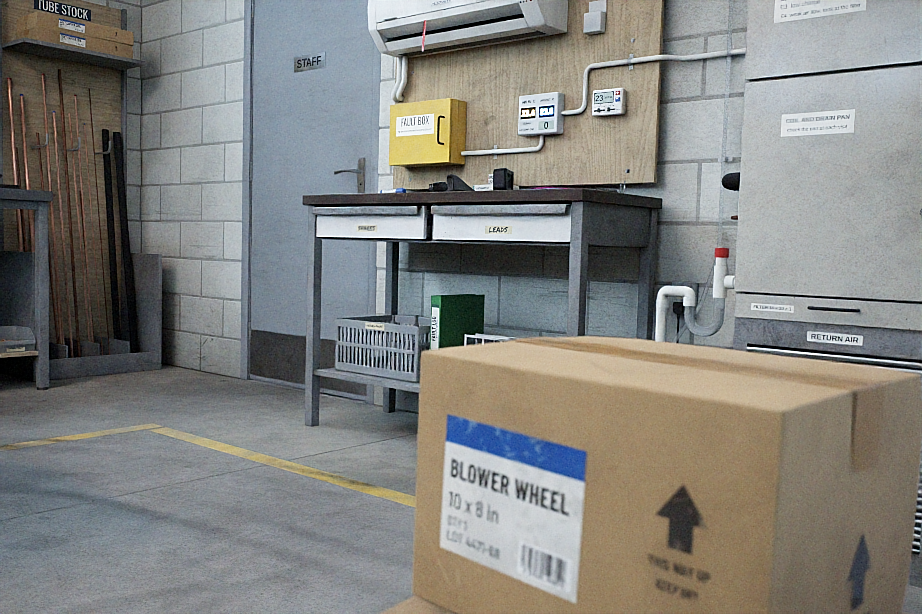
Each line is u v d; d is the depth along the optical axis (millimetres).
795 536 511
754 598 502
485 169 3329
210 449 2952
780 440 490
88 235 4770
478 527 649
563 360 655
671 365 645
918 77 1834
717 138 2796
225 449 2957
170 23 4768
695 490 526
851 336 1953
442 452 676
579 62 3045
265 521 2208
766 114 2042
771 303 2054
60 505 2291
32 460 2742
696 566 527
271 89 4254
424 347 3201
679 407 532
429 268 3611
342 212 3179
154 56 4880
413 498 2445
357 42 3857
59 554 1939
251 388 4201
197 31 4607
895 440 623
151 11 4884
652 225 2870
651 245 2874
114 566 1877
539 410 608
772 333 2068
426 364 687
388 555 1990
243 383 4342
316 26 4027
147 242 4999
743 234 2088
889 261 1883
